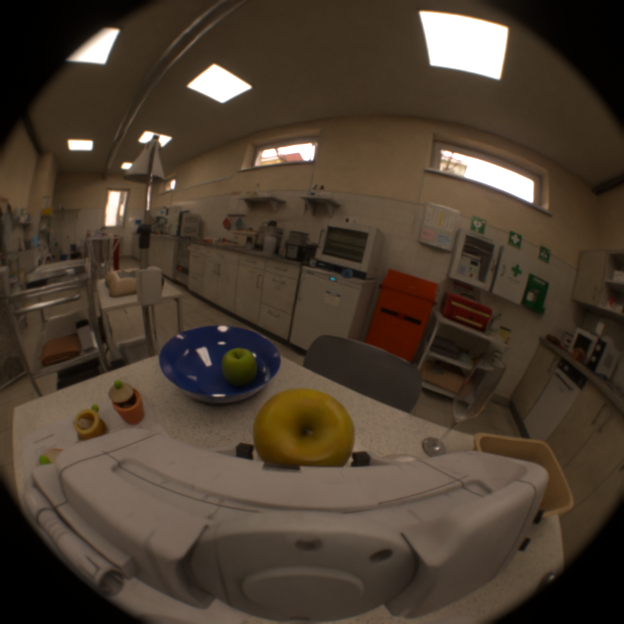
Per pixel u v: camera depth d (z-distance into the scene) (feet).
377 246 5.502
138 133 5.243
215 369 1.354
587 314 2.661
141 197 14.283
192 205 11.229
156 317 6.319
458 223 4.990
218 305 8.325
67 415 0.430
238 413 1.057
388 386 1.891
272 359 1.386
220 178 9.365
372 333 6.671
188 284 9.214
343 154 6.148
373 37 1.404
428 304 5.608
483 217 4.512
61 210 6.205
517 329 4.558
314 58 2.527
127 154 7.283
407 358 6.234
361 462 0.356
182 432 0.795
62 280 1.155
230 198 9.280
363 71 2.856
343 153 6.136
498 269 4.302
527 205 3.526
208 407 1.025
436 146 4.903
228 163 8.956
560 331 3.567
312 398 0.419
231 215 9.219
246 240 7.804
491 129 3.115
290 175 7.371
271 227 6.886
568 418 1.724
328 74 3.239
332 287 5.359
